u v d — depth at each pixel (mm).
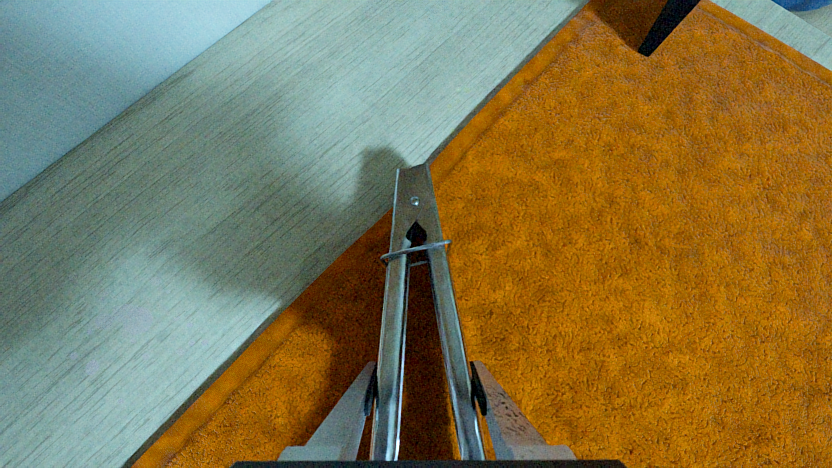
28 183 195
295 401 158
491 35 213
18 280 181
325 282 172
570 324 164
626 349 161
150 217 188
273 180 192
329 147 196
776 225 174
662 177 181
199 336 171
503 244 175
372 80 207
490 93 202
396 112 201
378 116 200
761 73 196
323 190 190
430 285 170
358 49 213
